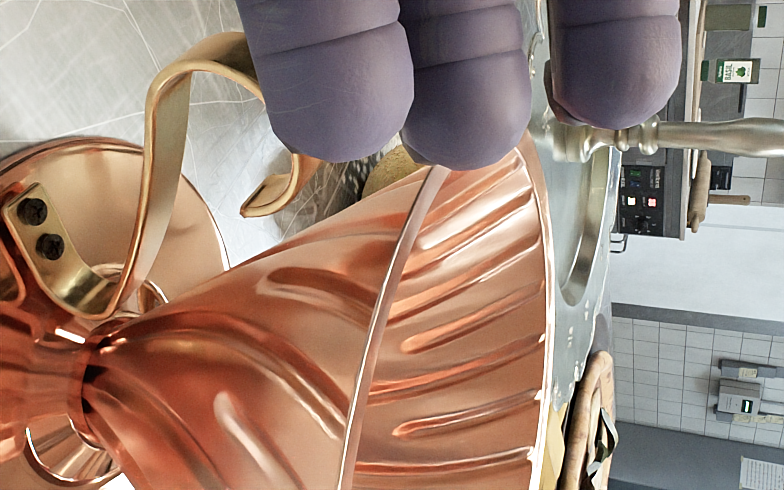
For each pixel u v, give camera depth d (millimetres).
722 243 5267
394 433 179
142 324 147
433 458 179
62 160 151
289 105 72
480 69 82
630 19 85
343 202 273
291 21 69
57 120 153
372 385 179
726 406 4933
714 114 3155
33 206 140
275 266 122
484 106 83
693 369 4958
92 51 160
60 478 156
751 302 4884
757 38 3289
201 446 113
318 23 68
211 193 202
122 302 142
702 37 2639
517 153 143
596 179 511
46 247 143
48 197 144
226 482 106
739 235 5283
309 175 109
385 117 73
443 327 178
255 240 223
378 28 71
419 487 176
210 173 201
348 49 69
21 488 148
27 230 140
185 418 117
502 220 161
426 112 84
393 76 72
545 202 165
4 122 142
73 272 150
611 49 85
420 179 118
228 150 207
